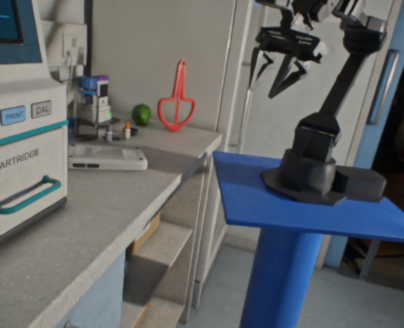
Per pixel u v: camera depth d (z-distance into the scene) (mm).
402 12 1690
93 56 1361
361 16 768
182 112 1337
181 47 1263
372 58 1734
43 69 551
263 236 912
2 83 472
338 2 644
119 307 702
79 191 701
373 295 1987
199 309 1700
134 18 1275
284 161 853
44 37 1097
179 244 1297
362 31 843
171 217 1426
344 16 689
